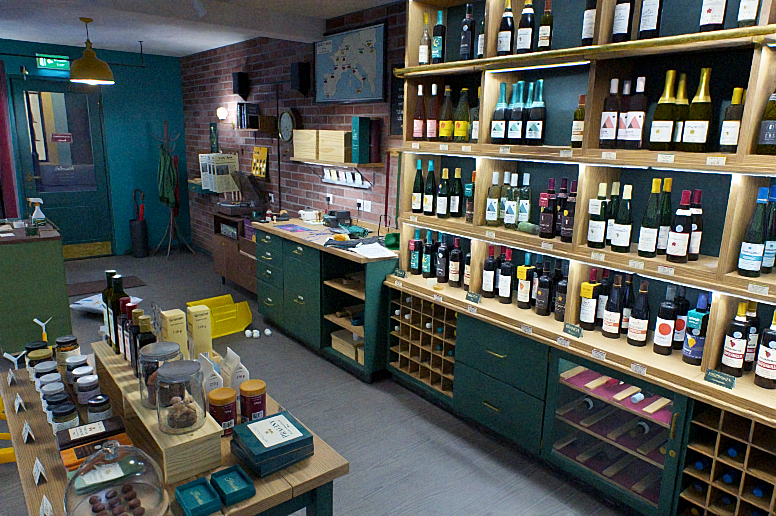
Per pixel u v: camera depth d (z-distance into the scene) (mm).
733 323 2133
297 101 5016
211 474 1362
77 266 6602
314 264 3944
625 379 2347
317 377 3791
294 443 1444
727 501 2155
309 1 3883
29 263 3803
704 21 2068
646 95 2547
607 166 2608
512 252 3277
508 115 2890
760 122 2025
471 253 3109
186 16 3831
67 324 4026
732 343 2142
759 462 2096
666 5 2432
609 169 2625
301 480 1400
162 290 5718
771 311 2265
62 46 6383
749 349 2199
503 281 2996
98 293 5568
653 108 2530
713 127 2346
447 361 3312
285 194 5424
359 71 4214
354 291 3679
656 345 2374
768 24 1896
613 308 2511
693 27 2359
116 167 6979
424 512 2474
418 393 3584
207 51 6476
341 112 4492
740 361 2143
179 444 1356
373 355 3657
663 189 2385
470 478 2724
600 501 2579
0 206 5356
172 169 6909
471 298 3056
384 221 4226
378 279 3556
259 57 5478
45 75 6334
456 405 3205
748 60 2218
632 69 2580
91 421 1611
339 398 3502
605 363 2382
